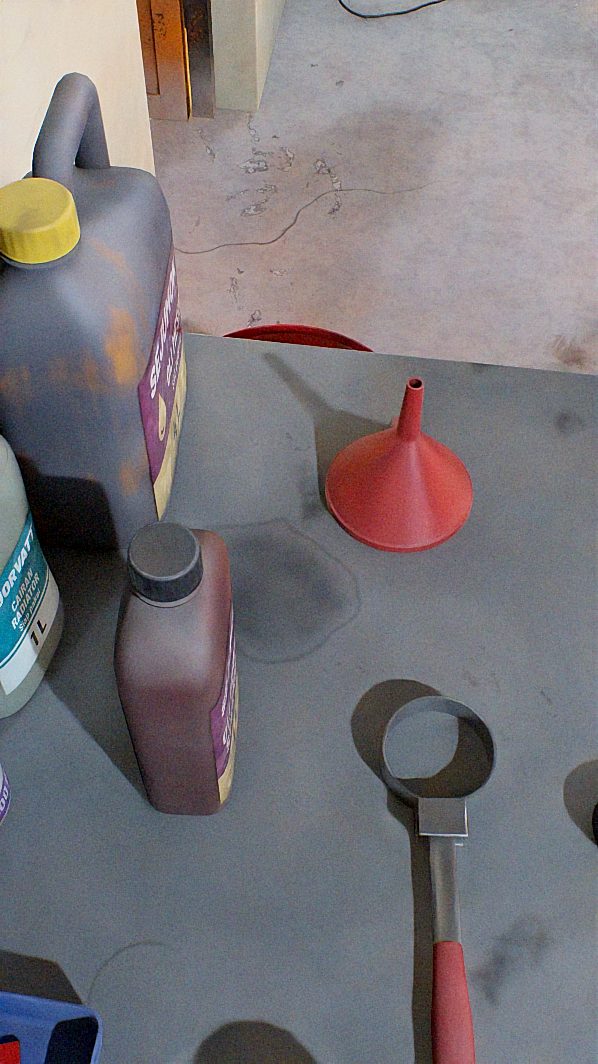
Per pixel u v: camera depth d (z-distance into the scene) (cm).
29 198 58.4
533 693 73.5
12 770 69.6
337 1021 61.4
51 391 64.7
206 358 91.0
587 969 63.3
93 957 63.1
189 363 90.6
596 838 67.3
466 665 74.7
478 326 213.7
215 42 239.8
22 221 57.3
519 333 212.8
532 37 273.8
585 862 66.9
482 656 75.1
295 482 83.6
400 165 242.7
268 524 81.2
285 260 223.7
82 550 79.6
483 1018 61.6
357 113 253.7
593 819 67.8
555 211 234.5
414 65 265.6
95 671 73.9
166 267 72.6
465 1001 60.8
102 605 76.9
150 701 53.9
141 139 143.9
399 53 268.5
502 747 71.2
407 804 68.5
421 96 258.1
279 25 274.7
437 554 80.0
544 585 78.6
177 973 62.7
